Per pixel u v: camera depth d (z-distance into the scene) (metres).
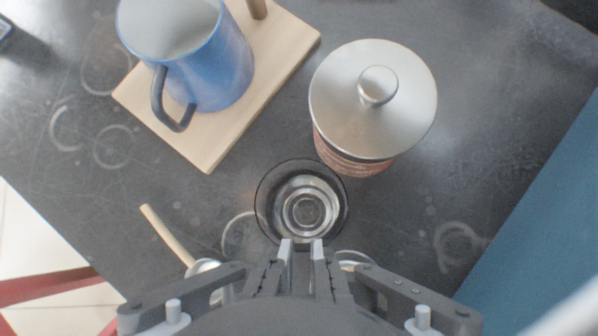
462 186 0.384
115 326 1.146
